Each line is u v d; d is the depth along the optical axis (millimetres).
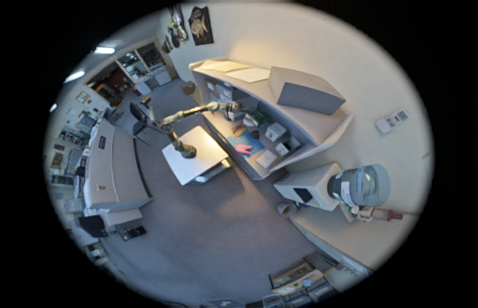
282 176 1454
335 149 544
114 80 2590
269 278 610
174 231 1128
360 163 383
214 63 535
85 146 1743
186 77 2187
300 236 1057
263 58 415
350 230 326
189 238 1094
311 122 284
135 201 931
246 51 424
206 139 1012
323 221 665
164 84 2829
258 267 829
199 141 1007
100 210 548
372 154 281
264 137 926
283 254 930
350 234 293
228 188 1416
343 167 540
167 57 1845
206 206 1321
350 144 407
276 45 260
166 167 1538
